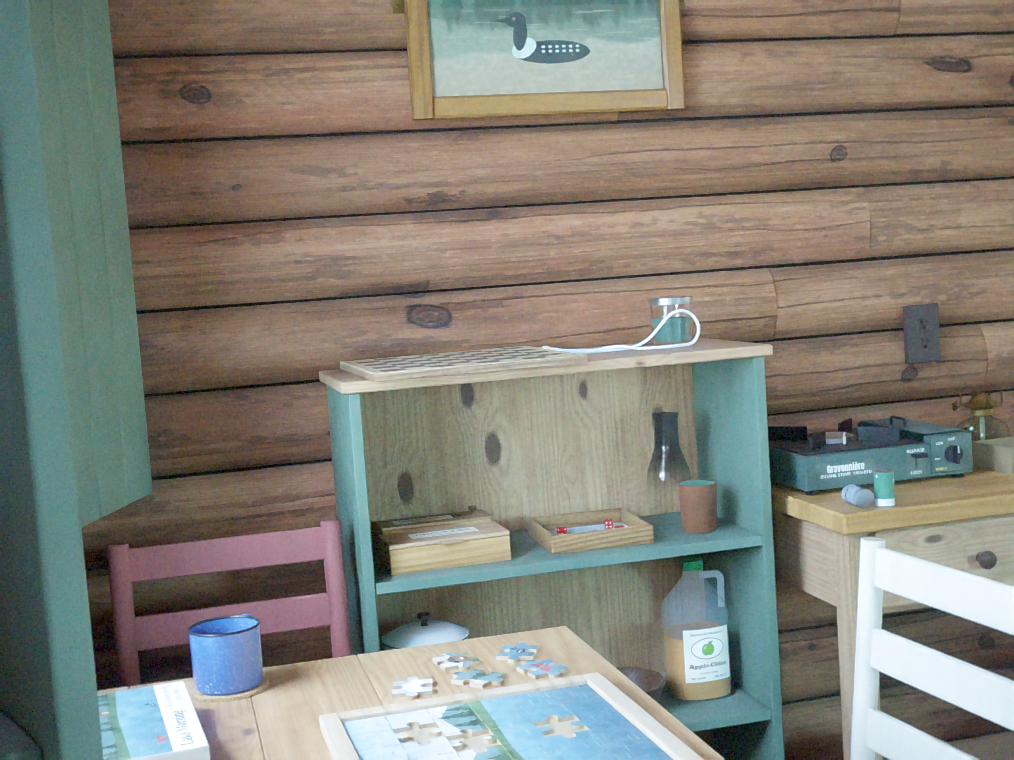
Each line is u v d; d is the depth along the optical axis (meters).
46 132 1.907
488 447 2.546
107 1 2.165
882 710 2.830
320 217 2.504
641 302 2.630
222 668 1.680
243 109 2.420
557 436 2.579
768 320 2.705
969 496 2.300
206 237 2.422
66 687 0.542
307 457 2.507
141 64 2.383
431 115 2.474
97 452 2.019
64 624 0.541
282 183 2.447
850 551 2.254
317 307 2.489
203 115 2.406
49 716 0.550
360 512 2.196
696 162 2.644
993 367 2.837
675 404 2.636
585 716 1.504
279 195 2.452
